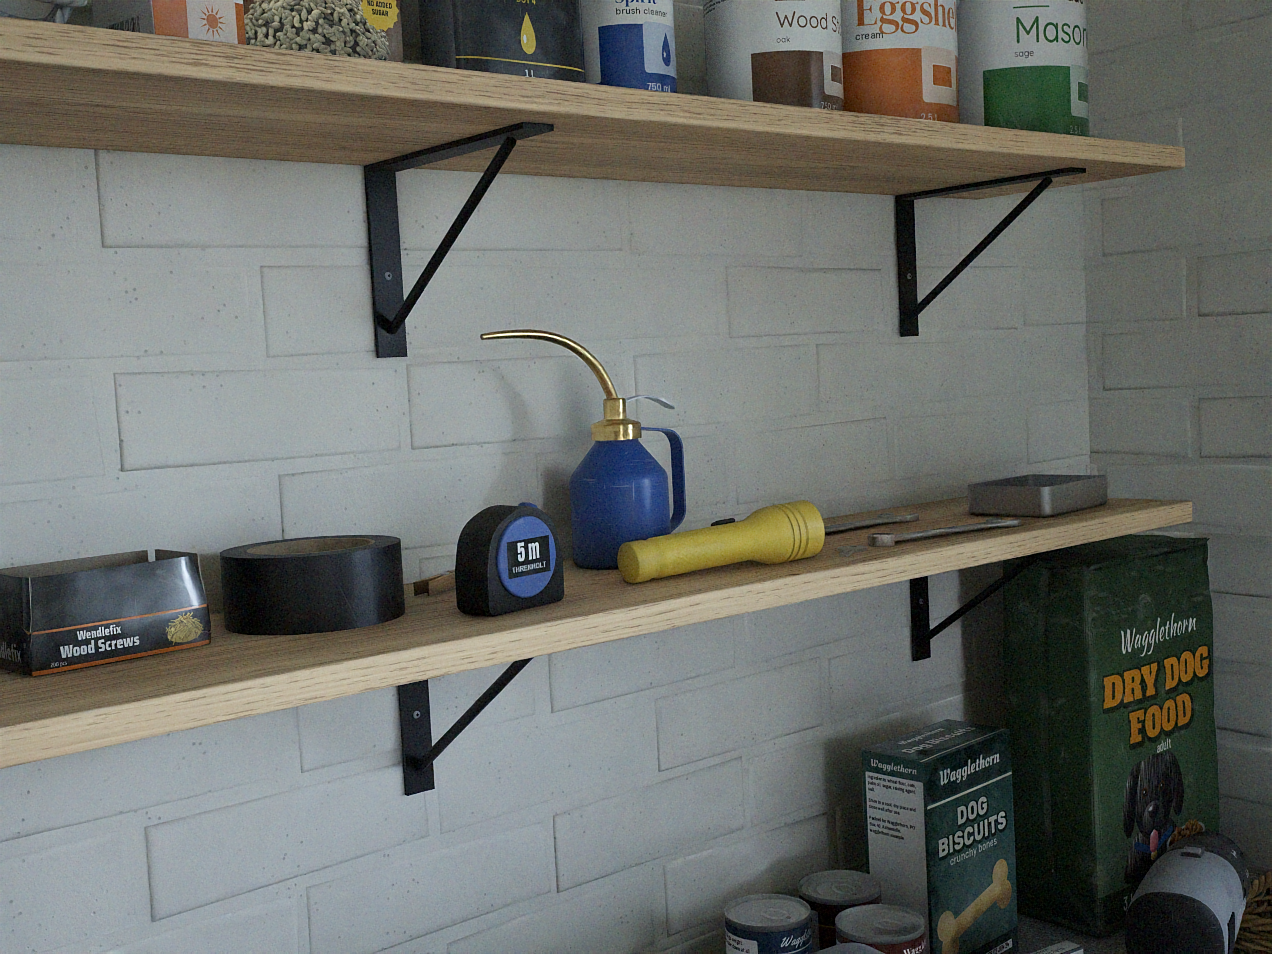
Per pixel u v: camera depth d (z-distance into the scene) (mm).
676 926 1283
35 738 695
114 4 807
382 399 1081
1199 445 1584
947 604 1522
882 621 1457
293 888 1047
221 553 931
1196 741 1509
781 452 1356
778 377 1351
